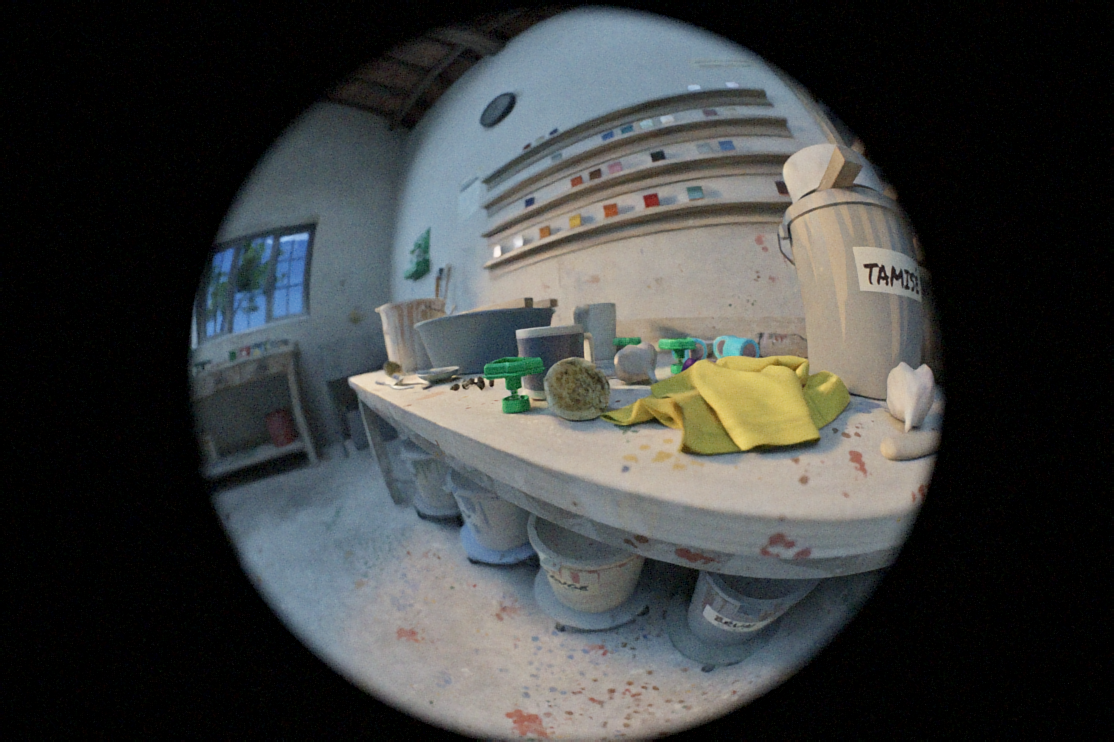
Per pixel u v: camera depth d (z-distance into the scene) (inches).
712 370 9.12
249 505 18.33
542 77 25.66
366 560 22.44
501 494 10.36
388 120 53.74
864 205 3.10
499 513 24.54
